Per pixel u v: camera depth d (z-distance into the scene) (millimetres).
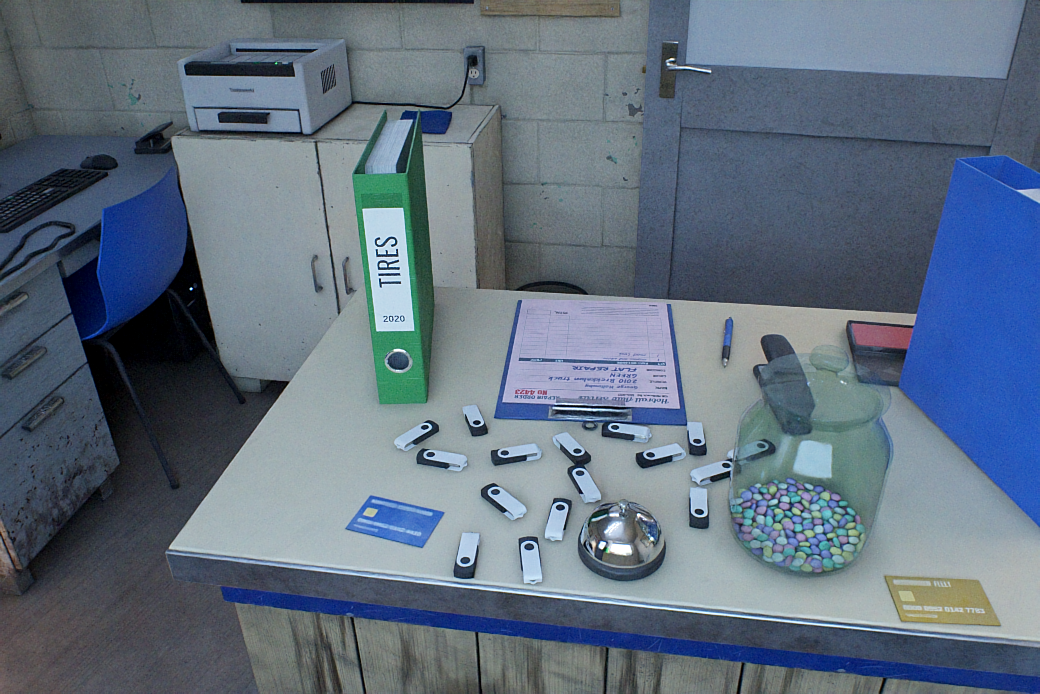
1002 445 870
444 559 809
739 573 787
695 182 2425
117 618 1932
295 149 2278
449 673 933
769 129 2285
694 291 2592
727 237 2480
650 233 2522
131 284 2139
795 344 1154
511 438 977
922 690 832
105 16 2613
